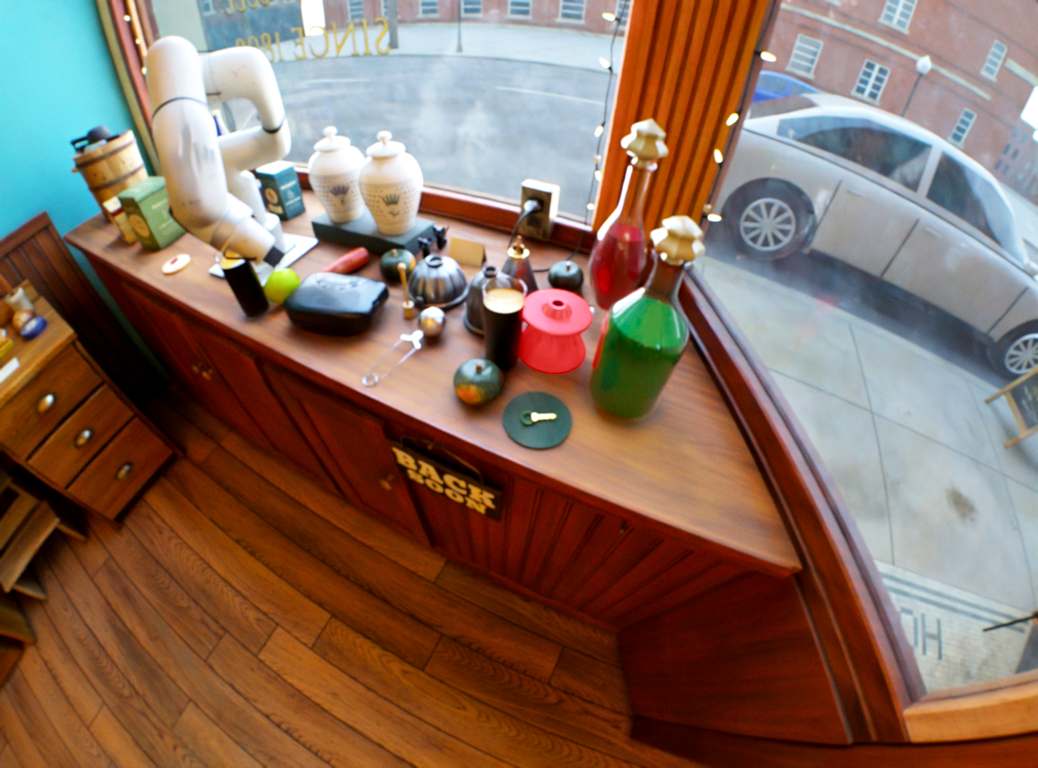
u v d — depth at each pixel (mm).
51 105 744
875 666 306
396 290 745
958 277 2095
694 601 711
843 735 319
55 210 930
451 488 706
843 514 420
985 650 994
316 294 629
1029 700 136
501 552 979
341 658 1058
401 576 1260
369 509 1227
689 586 668
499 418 565
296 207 934
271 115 542
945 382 2144
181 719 826
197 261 804
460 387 549
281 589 1172
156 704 832
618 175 654
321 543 1302
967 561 1284
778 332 2283
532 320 584
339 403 700
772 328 2304
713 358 649
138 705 810
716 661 617
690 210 653
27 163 757
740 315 2357
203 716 852
